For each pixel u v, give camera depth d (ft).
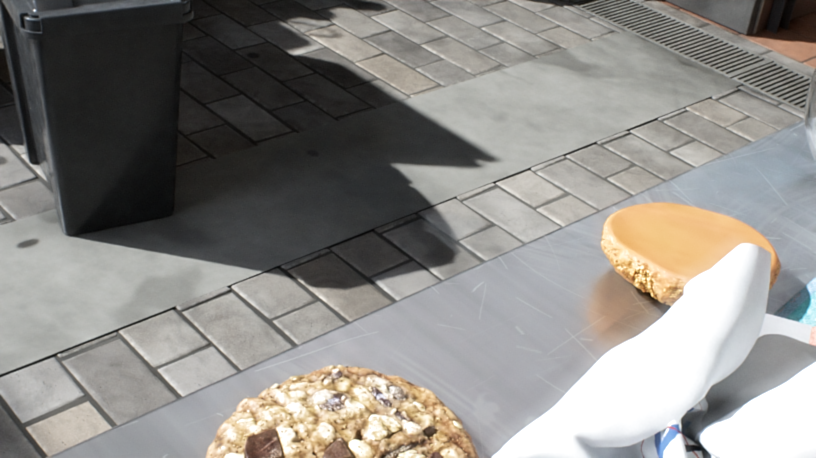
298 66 8.693
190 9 6.003
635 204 1.724
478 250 6.742
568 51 9.357
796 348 1.228
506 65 9.044
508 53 9.239
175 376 5.567
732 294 1.133
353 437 1.195
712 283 1.142
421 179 7.383
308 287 6.294
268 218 6.835
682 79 9.074
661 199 1.744
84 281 6.150
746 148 1.913
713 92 8.913
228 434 1.187
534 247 1.599
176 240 6.555
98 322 5.864
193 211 6.831
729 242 1.505
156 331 5.847
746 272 1.144
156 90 6.175
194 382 5.542
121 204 6.528
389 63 8.880
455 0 10.119
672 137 8.211
